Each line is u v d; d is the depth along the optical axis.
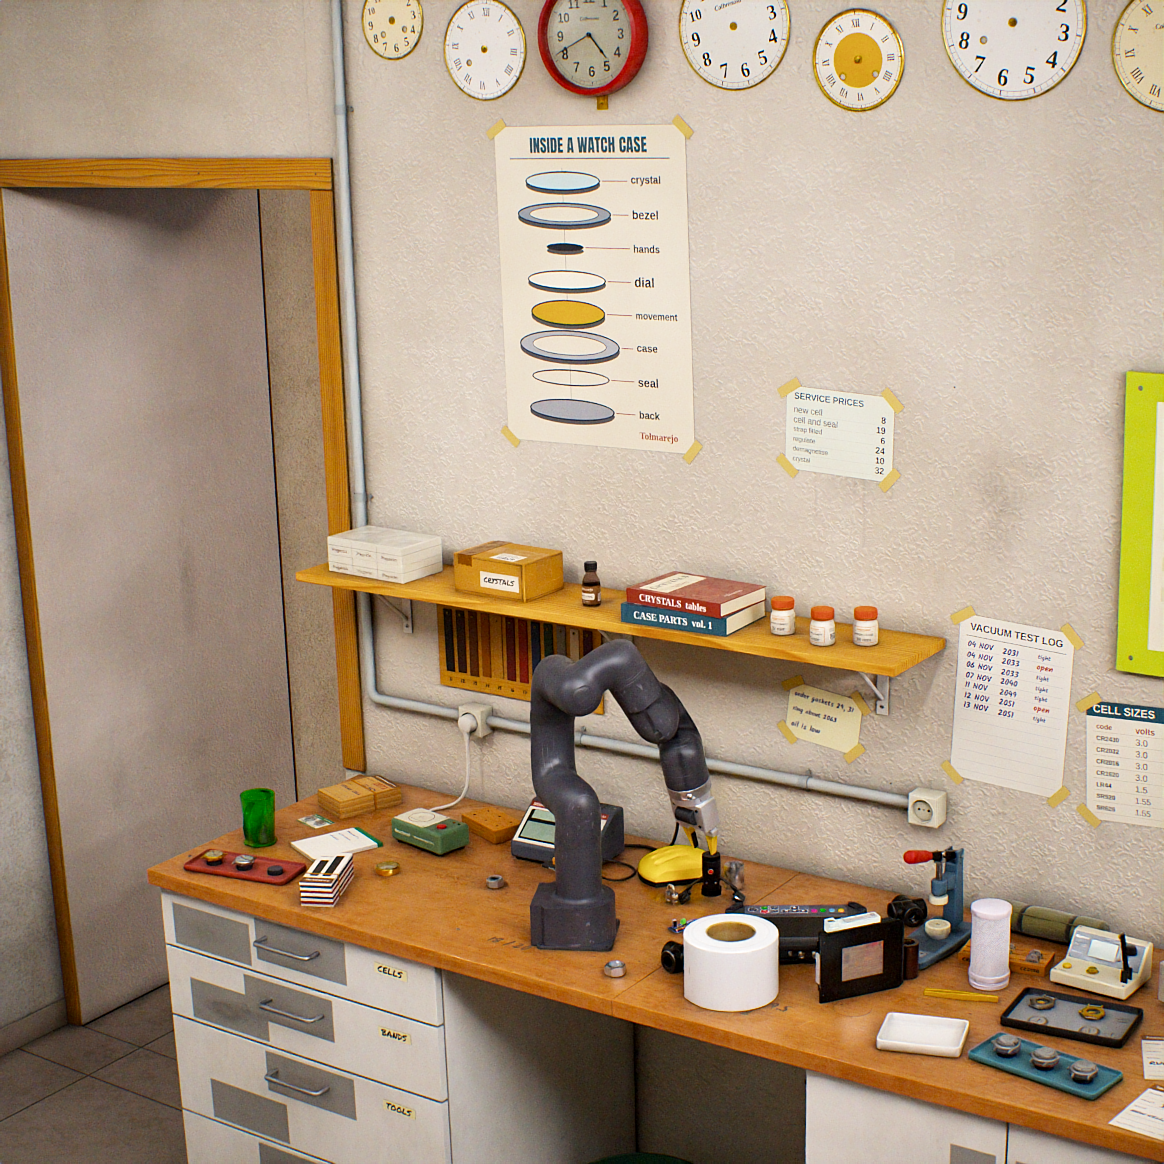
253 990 3.967
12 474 4.972
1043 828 3.644
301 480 5.837
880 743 3.794
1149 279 3.312
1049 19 3.302
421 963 3.696
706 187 3.735
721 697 3.969
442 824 4.087
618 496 3.998
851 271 3.611
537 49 3.870
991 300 3.476
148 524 5.310
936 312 3.538
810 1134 3.296
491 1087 3.869
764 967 3.386
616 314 3.905
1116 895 3.591
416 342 4.191
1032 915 3.607
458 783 4.395
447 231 4.084
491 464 4.154
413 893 3.898
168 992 5.512
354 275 4.243
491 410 4.123
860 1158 3.251
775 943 3.404
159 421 5.296
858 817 3.856
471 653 4.282
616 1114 4.248
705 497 3.888
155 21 4.398
